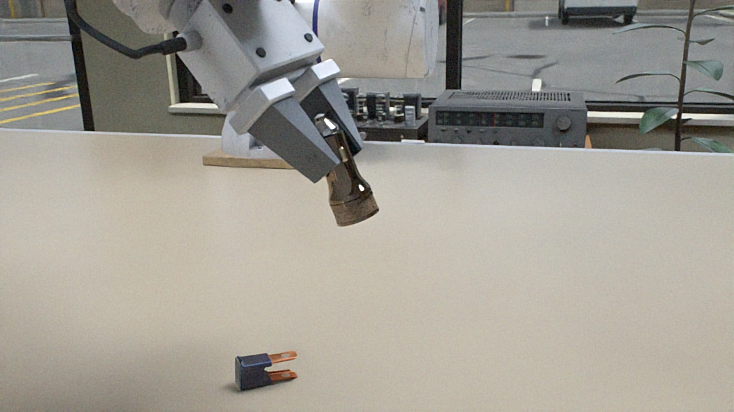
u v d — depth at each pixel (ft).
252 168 3.722
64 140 4.541
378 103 7.419
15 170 3.802
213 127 8.882
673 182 3.281
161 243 2.653
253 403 1.618
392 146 4.148
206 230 2.784
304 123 1.300
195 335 1.942
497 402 1.598
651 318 1.975
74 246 2.644
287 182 3.439
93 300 2.178
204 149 4.190
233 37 1.251
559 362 1.759
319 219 2.882
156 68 8.834
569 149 4.011
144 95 8.997
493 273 2.306
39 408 1.618
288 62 1.318
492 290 2.179
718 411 1.545
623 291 2.150
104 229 2.825
